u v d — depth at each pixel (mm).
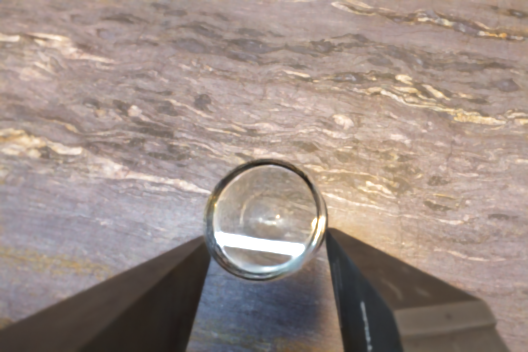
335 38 277
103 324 54
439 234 224
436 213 229
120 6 264
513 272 220
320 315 197
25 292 184
